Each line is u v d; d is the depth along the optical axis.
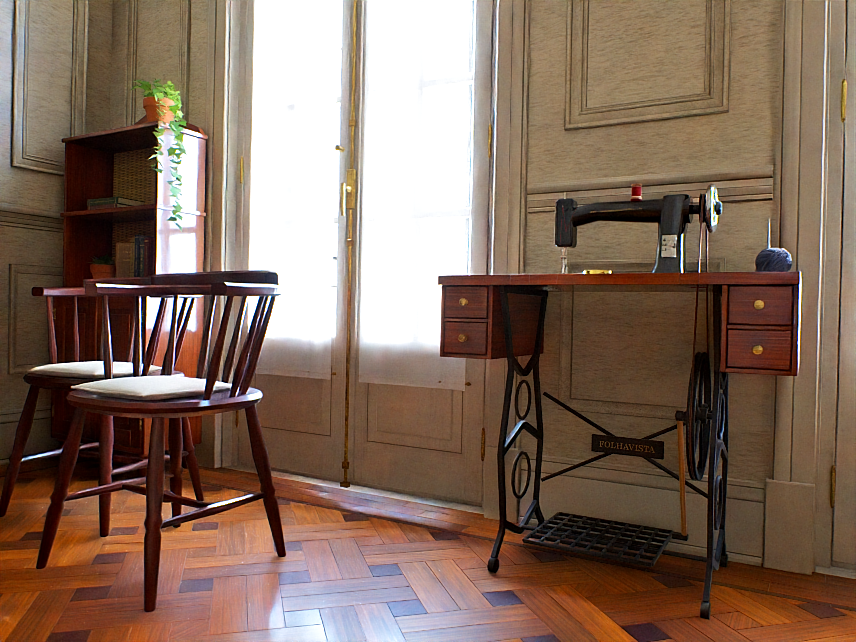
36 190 2.894
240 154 2.845
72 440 1.684
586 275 1.585
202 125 2.885
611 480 2.014
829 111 1.798
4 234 2.783
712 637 1.394
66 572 1.661
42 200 2.918
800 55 1.765
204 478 2.632
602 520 1.913
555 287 1.763
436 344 2.385
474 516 2.212
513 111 2.157
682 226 1.660
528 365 1.912
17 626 1.372
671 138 1.949
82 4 3.043
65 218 2.882
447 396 2.366
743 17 1.855
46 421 2.938
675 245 1.656
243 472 2.745
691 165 1.923
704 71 1.905
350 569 1.729
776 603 1.568
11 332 2.803
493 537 2.005
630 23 2.006
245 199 2.830
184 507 2.238
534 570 1.749
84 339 2.758
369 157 2.533
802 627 1.446
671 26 1.948
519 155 2.149
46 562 1.686
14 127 2.789
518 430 1.845
